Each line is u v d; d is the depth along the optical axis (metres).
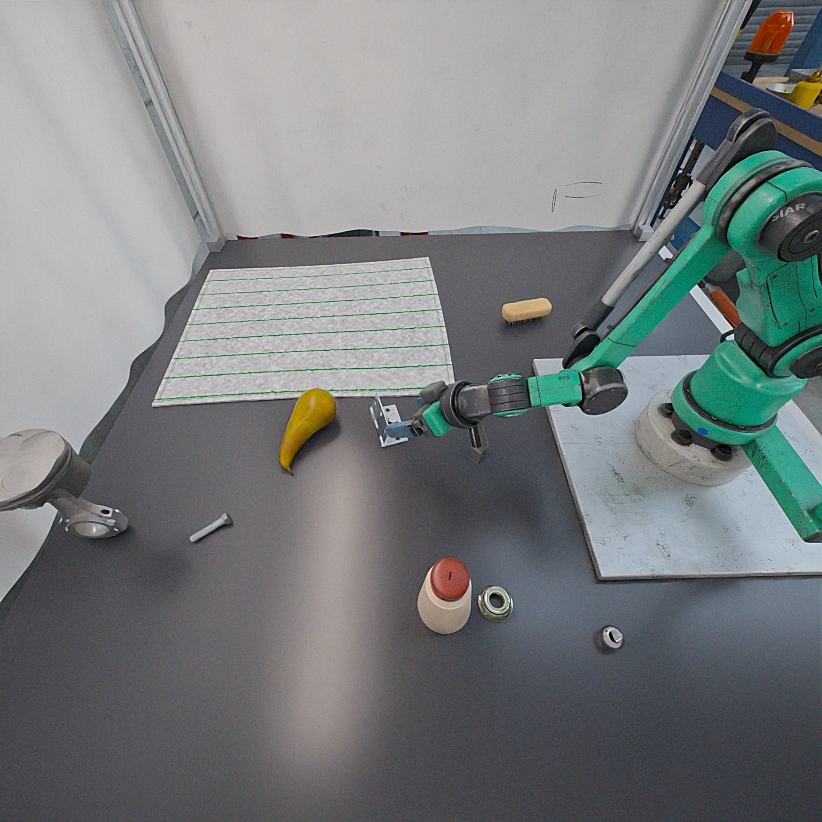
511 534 0.522
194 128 0.852
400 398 0.673
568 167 0.909
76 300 0.613
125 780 0.377
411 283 0.877
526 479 0.572
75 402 0.606
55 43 0.575
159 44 0.749
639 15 0.735
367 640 0.448
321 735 0.396
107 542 0.523
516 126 0.867
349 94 0.821
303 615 0.465
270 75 0.779
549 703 0.409
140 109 0.785
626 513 0.520
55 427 0.575
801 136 1.339
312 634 0.452
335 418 0.648
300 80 0.789
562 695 0.413
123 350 0.717
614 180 0.947
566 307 0.822
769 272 0.332
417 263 0.928
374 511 0.545
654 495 0.536
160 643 0.449
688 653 0.435
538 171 0.925
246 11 0.711
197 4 0.706
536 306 0.770
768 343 0.402
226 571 0.498
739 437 0.482
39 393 0.552
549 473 0.578
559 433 0.602
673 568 0.476
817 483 0.446
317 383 0.692
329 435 0.627
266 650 0.443
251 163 0.906
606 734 0.393
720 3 0.722
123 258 0.695
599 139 0.887
